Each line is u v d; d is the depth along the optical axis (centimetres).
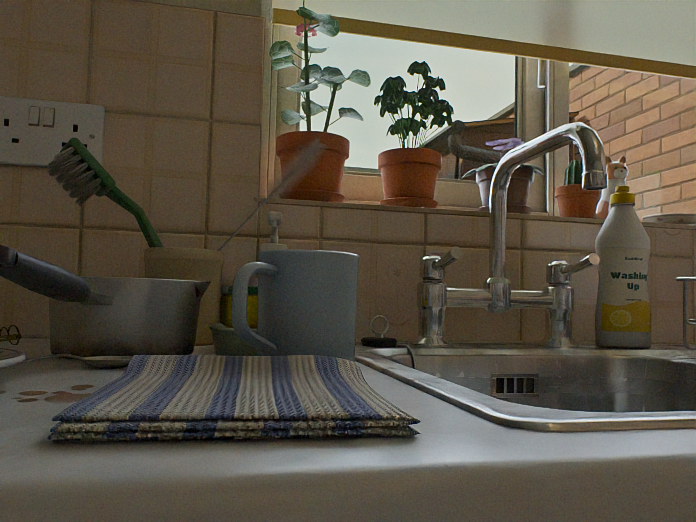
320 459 21.3
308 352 43.1
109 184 64.8
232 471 19.6
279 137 88.6
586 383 73.0
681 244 96.0
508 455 22.5
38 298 73.6
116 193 66.2
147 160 77.5
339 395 29.7
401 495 20.0
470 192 110.5
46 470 19.1
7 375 40.3
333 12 101.2
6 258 34.9
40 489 17.9
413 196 90.8
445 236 86.6
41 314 73.5
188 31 79.7
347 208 83.5
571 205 98.0
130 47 77.9
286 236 81.2
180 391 29.7
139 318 50.5
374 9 102.9
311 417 24.5
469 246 87.5
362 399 29.1
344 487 19.7
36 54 75.1
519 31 109.3
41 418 26.9
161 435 22.7
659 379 71.4
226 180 79.7
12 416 27.2
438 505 20.2
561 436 26.0
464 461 21.6
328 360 38.5
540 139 65.5
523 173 94.6
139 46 78.2
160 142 78.0
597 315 80.0
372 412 25.7
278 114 102.9
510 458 22.1
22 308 73.1
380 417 24.9
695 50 118.2
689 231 96.5
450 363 69.3
